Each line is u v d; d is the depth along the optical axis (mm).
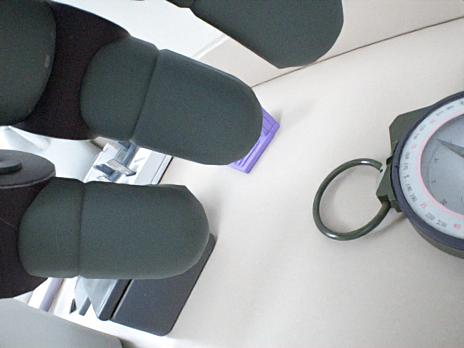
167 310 133
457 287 62
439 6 107
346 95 141
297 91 178
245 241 136
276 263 115
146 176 253
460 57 98
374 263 85
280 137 163
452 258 68
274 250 120
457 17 106
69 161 545
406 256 78
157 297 130
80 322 226
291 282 104
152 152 258
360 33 144
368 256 88
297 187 131
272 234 126
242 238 139
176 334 132
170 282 134
